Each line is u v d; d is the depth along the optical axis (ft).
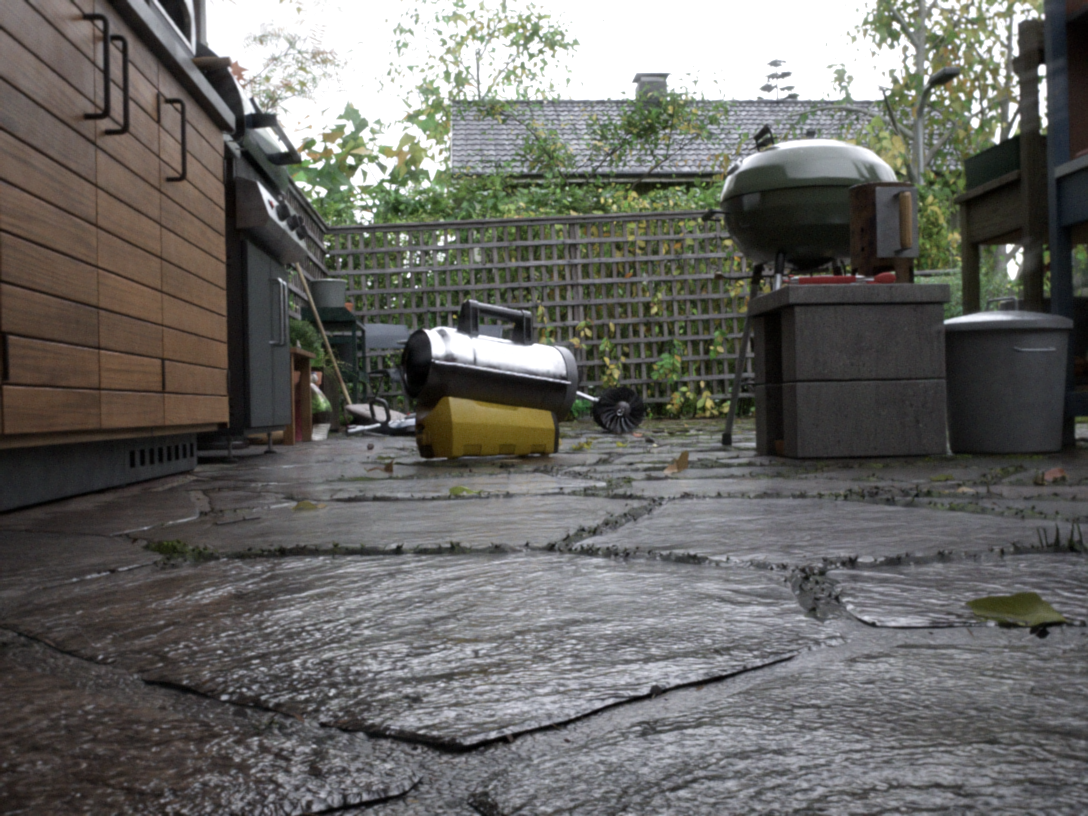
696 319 37.127
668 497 5.682
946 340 9.954
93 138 6.095
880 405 9.440
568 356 11.057
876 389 9.437
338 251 36.328
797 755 1.538
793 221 11.565
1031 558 3.353
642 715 1.789
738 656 2.140
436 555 3.697
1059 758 1.495
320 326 24.114
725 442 13.021
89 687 2.043
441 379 10.274
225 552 3.773
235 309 10.708
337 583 3.117
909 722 1.682
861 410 9.429
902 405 9.452
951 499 5.365
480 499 6.004
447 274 36.639
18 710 1.841
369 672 2.063
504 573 3.270
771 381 10.343
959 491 5.668
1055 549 3.460
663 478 7.225
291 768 1.524
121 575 3.376
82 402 5.852
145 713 1.816
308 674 2.051
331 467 9.734
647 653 2.177
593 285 36.958
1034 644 2.226
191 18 8.920
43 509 5.854
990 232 12.223
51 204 5.498
